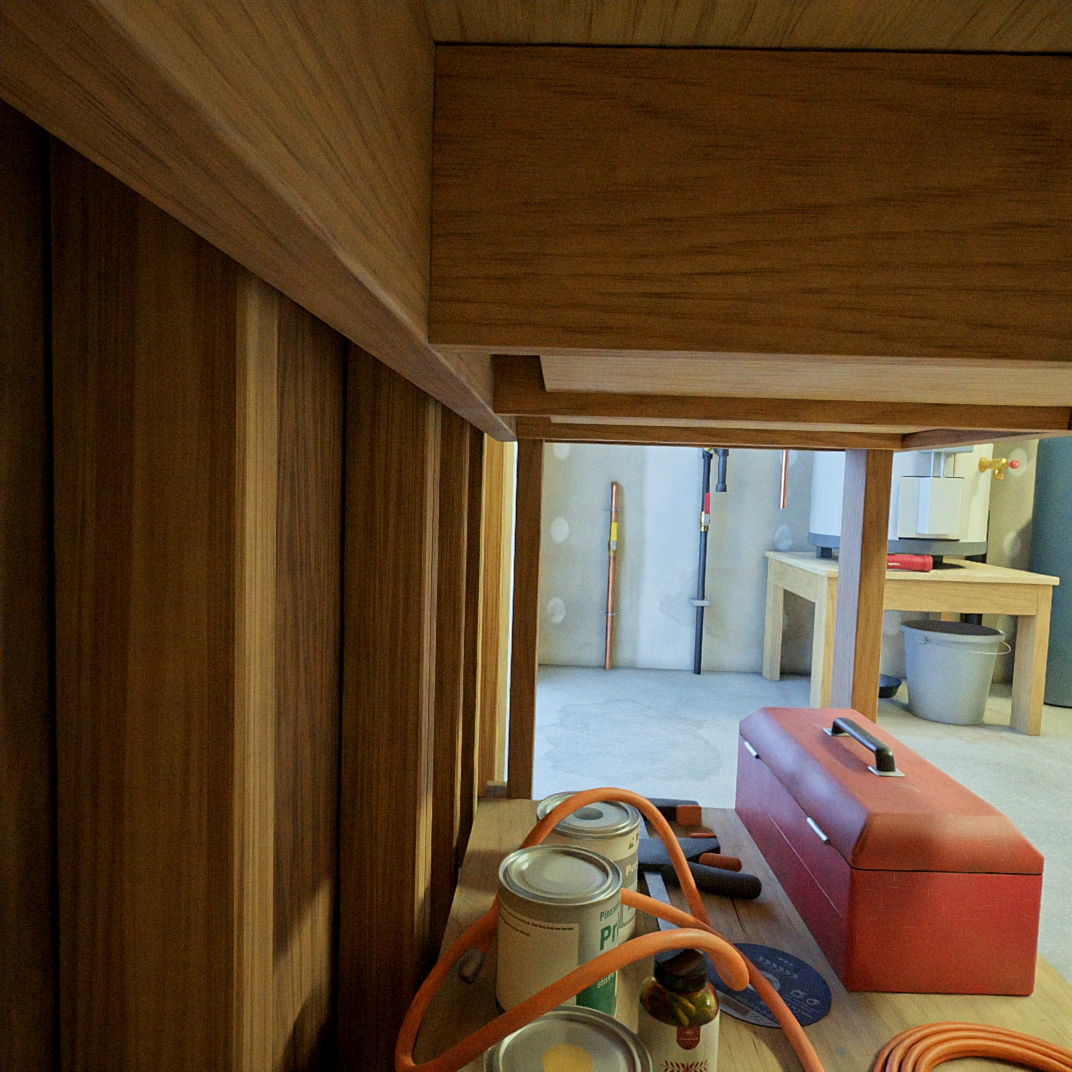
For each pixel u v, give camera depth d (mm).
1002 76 361
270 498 331
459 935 801
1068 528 2496
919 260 368
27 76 132
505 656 1576
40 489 303
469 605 1244
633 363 548
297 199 191
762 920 847
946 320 369
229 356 299
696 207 369
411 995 750
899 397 688
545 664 2919
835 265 369
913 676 2376
